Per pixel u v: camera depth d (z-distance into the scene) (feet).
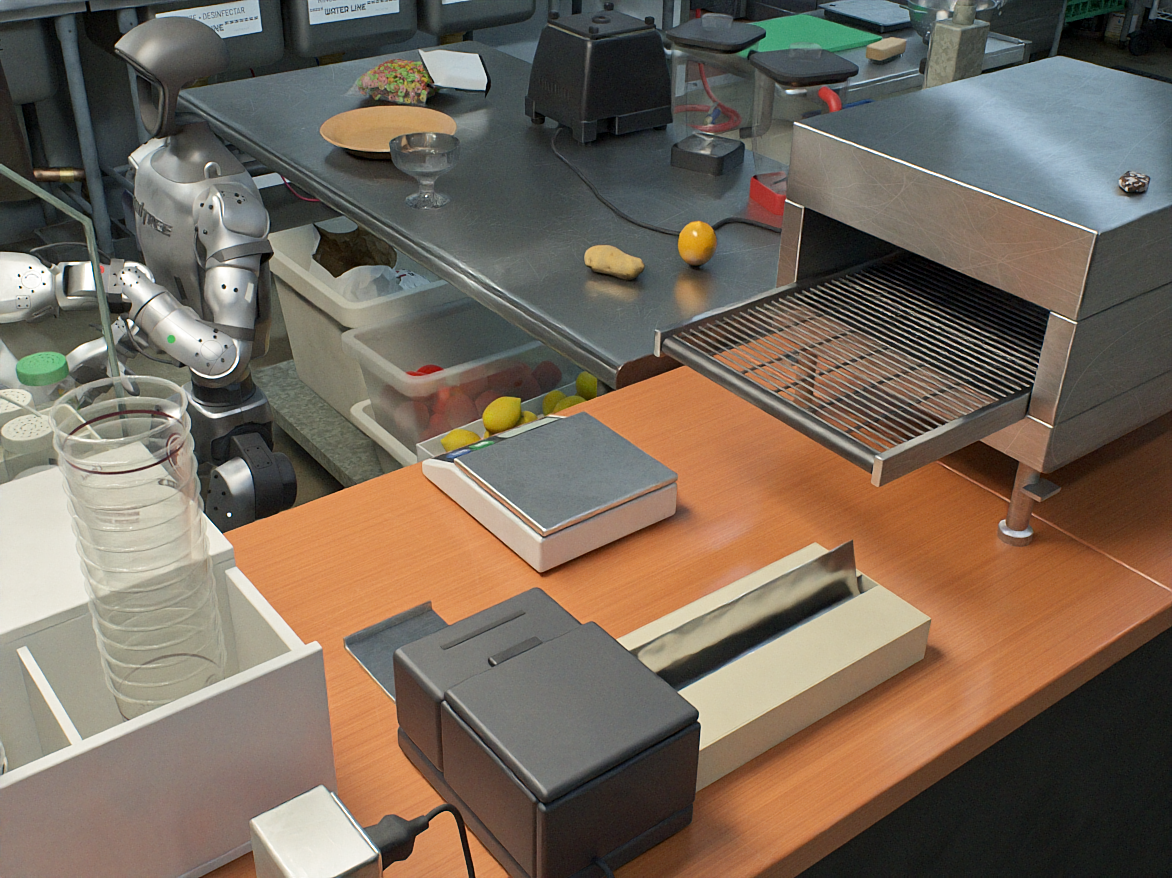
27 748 3.604
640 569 4.623
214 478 6.346
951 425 4.241
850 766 3.833
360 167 7.923
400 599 4.457
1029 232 4.245
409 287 9.749
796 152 4.969
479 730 3.338
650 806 3.439
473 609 4.418
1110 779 5.095
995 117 5.010
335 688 4.077
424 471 5.056
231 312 5.495
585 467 4.796
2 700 3.491
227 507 6.264
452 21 14.078
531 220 7.245
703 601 4.213
